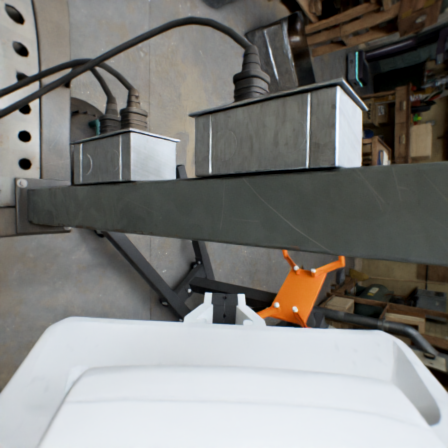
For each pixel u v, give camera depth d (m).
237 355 0.151
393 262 5.088
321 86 0.164
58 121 0.460
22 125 0.420
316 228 0.173
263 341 0.161
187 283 1.744
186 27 1.871
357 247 0.160
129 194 0.279
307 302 1.272
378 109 4.811
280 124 0.181
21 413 0.118
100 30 1.415
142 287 1.673
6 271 1.144
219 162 0.210
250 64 0.218
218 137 0.209
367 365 0.147
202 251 1.840
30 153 0.430
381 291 4.417
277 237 0.188
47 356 0.144
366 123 4.641
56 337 0.156
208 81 2.059
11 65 0.409
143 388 0.051
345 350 0.156
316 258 3.883
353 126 0.186
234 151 0.202
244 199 0.202
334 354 0.153
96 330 0.164
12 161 0.412
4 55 0.403
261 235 0.195
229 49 2.237
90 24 1.375
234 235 0.208
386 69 5.920
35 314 1.232
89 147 0.312
